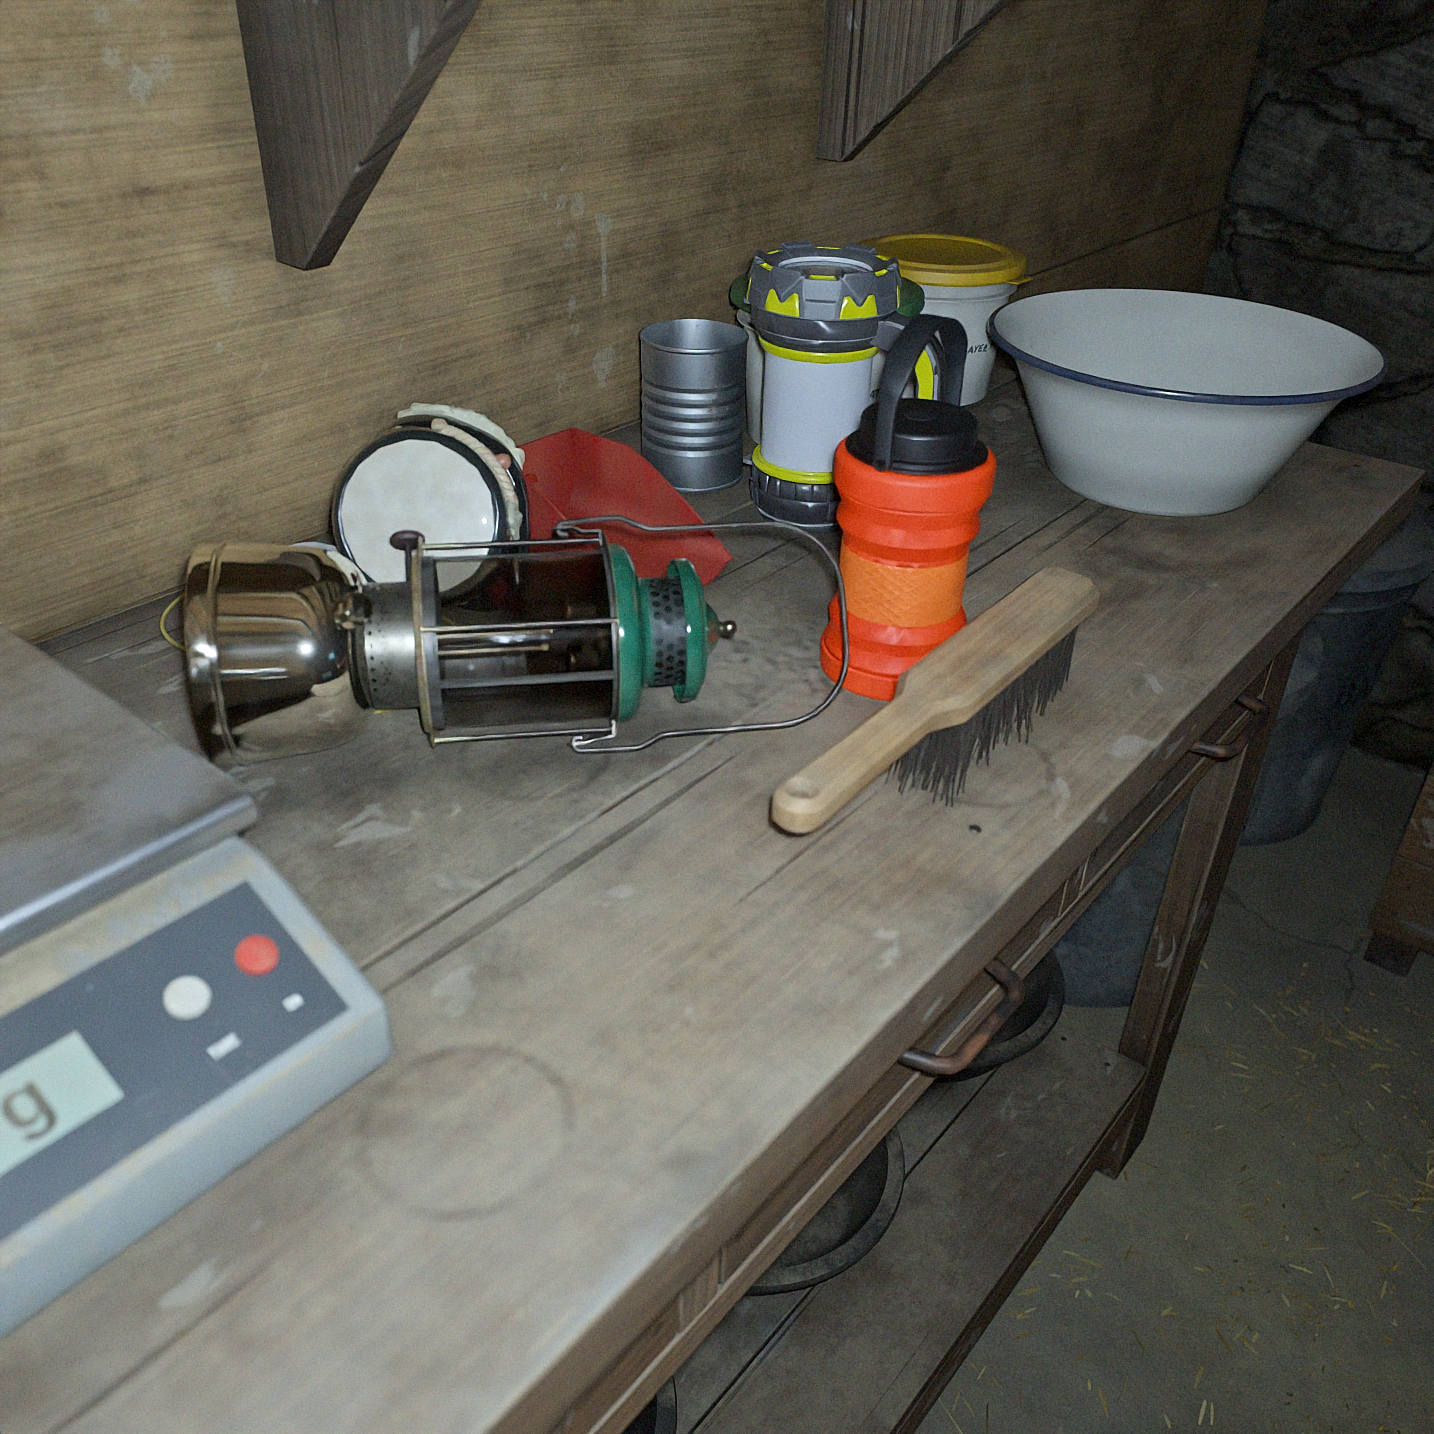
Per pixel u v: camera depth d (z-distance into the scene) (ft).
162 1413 1.286
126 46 2.322
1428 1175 5.050
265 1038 1.497
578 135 3.221
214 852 1.636
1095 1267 4.682
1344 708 6.393
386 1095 1.634
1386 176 6.347
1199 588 2.928
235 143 2.544
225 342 2.682
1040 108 4.972
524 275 3.250
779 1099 1.644
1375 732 7.548
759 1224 2.126
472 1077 1.662
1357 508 3.351
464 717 2.393
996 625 2.244
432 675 2.110
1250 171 6.733
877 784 2.241
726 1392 3.615
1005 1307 4.539
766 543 3.079
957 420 2.282
